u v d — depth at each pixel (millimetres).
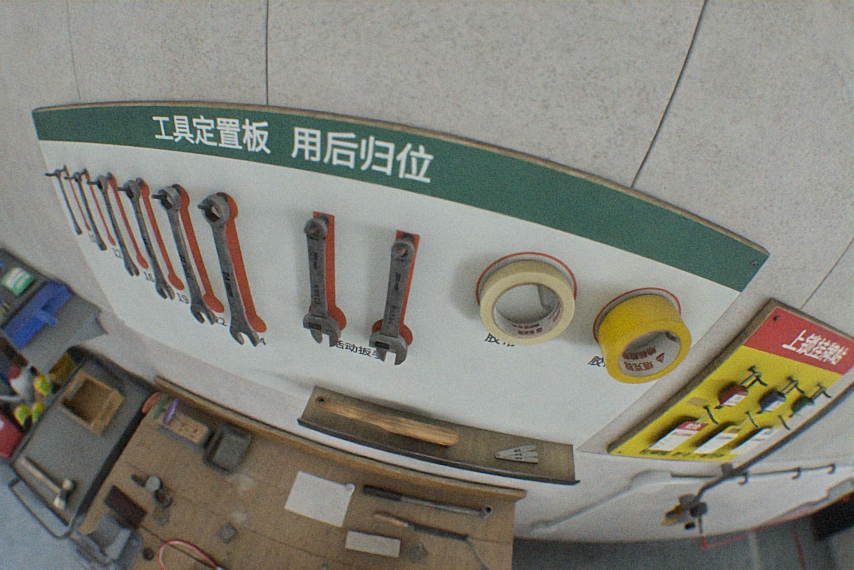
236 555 661
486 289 356
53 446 691
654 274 324
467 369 492
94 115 316
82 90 310
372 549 741
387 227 358
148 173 369
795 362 351
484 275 374
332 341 464
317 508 820
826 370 343
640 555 1358
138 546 570
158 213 413
